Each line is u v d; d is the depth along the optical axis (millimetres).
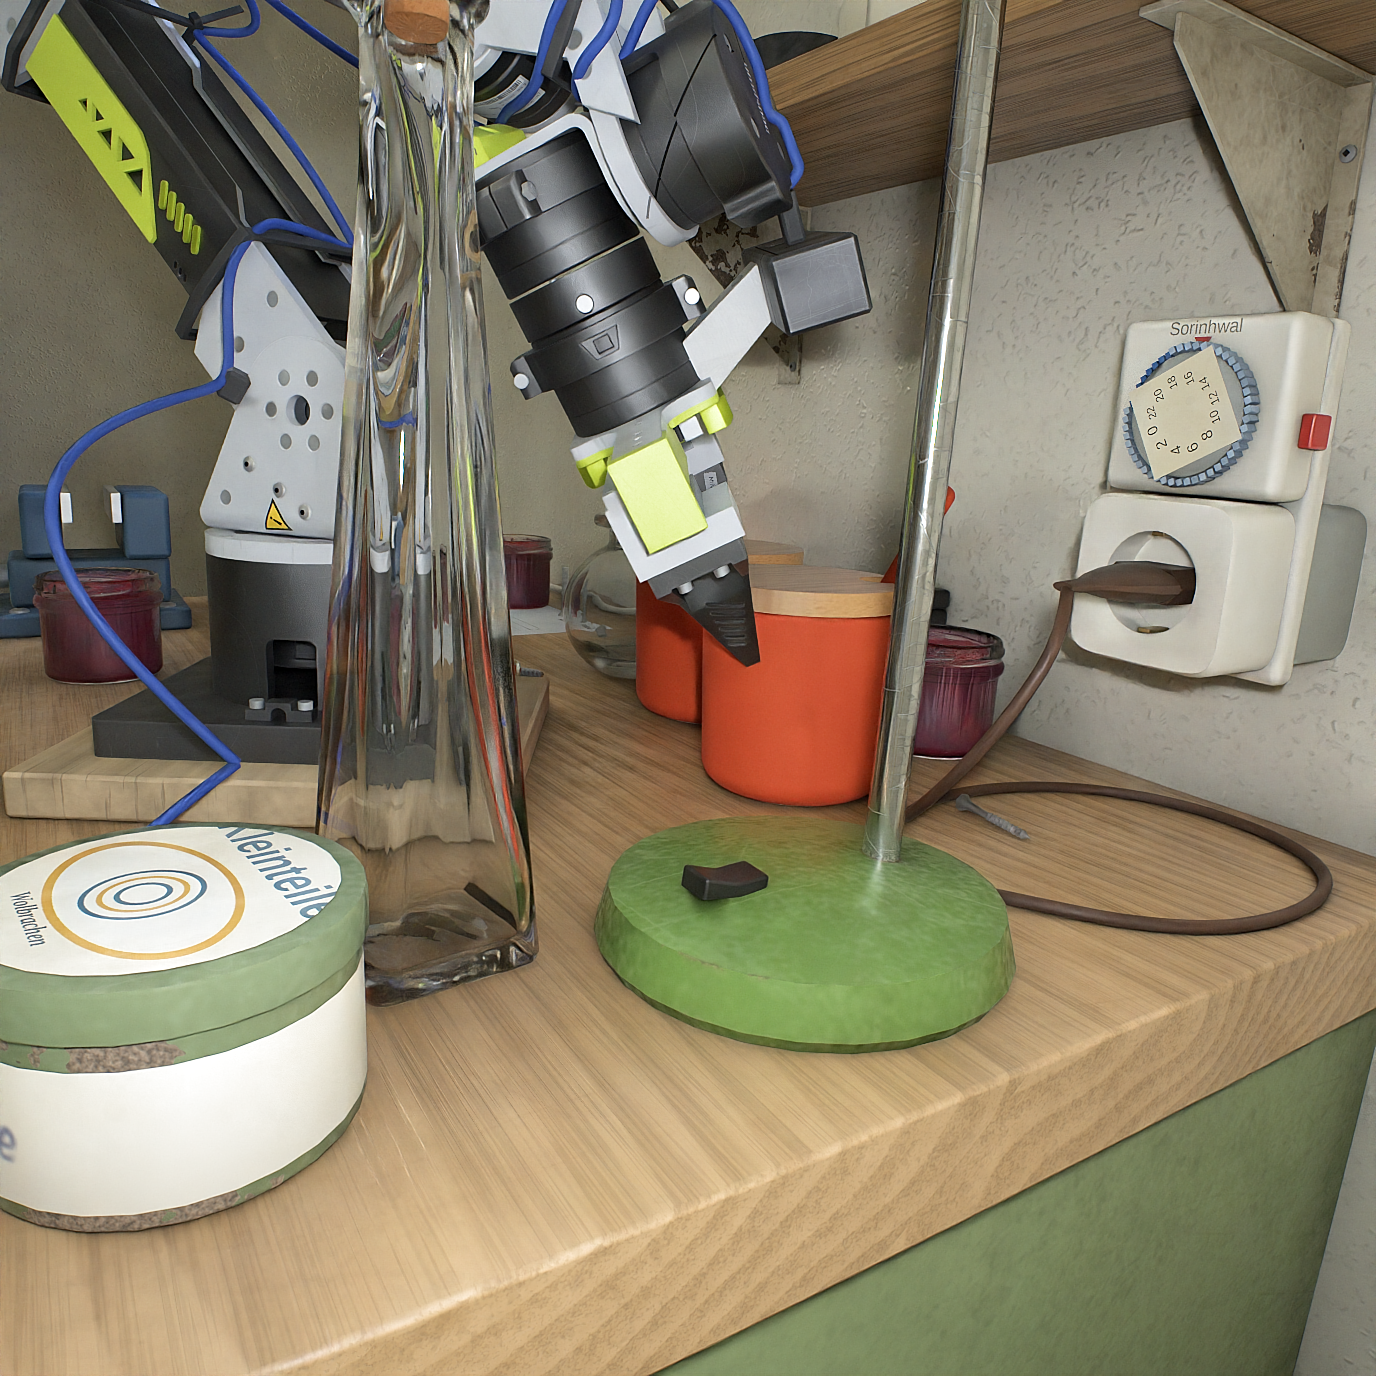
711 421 399
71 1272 180
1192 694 477
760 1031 260
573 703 585
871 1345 275
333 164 1357
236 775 386
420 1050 253
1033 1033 274
